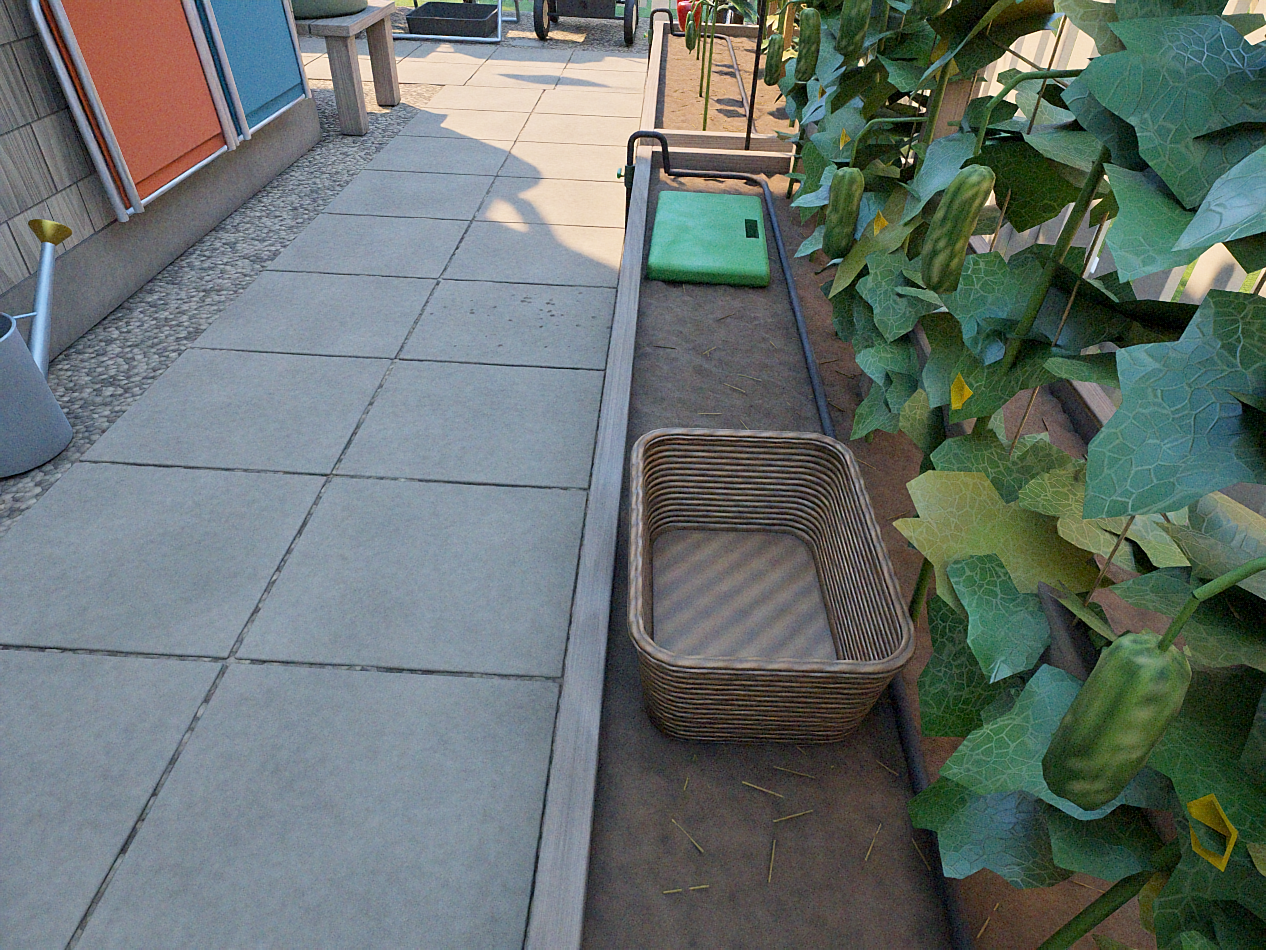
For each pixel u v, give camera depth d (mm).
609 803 658
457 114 3246
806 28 1220
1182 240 343
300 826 902
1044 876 494
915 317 884
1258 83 425
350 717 1016
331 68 2839
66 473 1378
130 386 1607
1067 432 1110
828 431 1066
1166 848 418
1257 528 437
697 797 668
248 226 2270
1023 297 644
